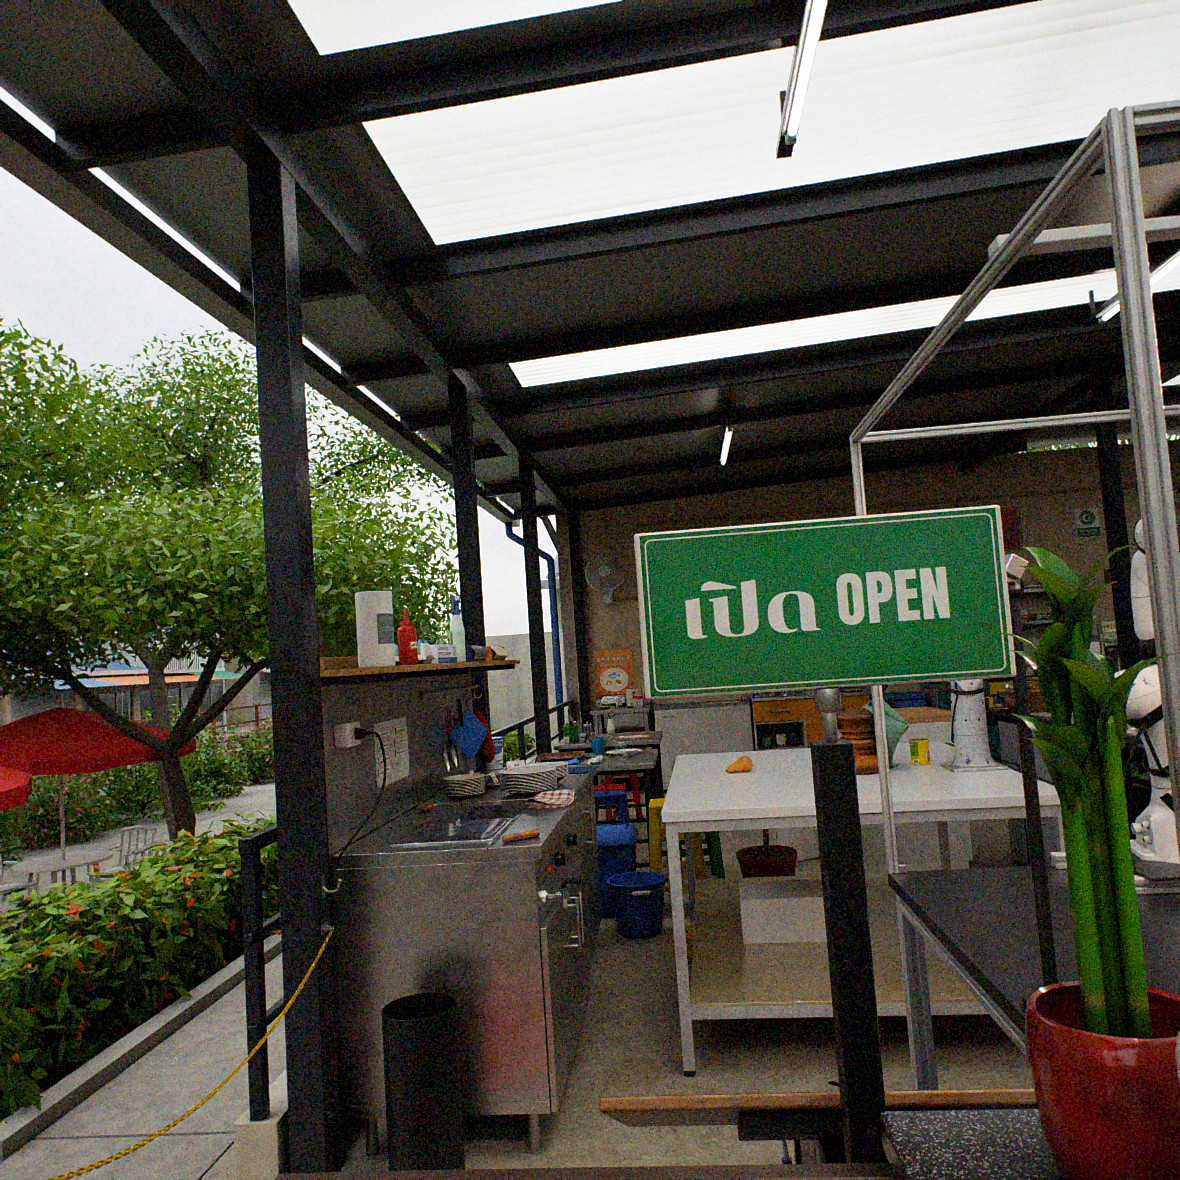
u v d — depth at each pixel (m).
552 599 10.023
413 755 3.634
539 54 2.638
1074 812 0.573
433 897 2.718
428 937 2.712
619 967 4.207
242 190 3.197
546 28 2.572
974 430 2.108
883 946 3.546
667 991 3.871
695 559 0.815
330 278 3.863
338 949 2.736
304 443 2.684
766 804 3.144
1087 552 9.635
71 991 3.573
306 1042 2.506
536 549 6.996
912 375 1.627
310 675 2.603
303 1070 2.503
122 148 2.743
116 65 2.522
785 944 3.644
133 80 2.588
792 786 3.504
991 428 2.104
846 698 9.171
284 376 2.627
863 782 3.488
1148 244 4.663
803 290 4.727
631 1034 3.459
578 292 4.406
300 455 2.648
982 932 1.627
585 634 10.031
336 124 2.722
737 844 6.661
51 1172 2.779
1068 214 4.209
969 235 4.302
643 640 0.816
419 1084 2.438
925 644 0.792
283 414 2.620
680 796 3.442
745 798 3.298
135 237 3.189
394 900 2.728
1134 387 0.849
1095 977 0.566
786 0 2.578
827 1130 0.849
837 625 0.800
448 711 4.212
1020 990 1.356
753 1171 0.657
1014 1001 1.318
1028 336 5.729
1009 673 0.784
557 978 2.805
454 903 2.711
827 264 4.434
